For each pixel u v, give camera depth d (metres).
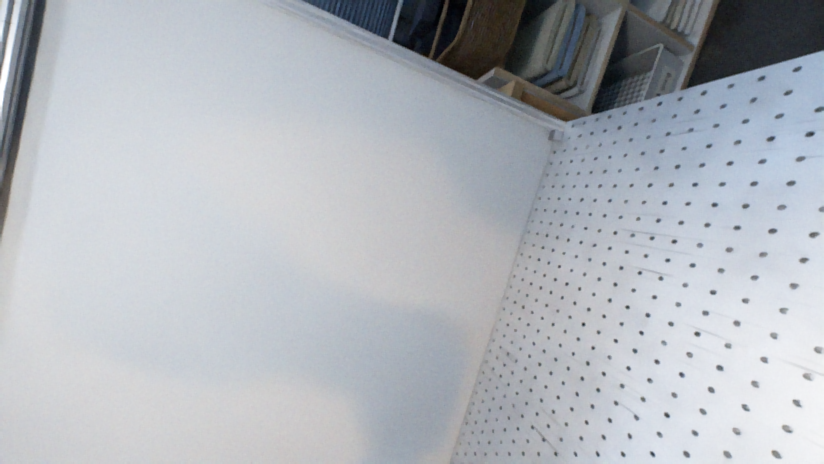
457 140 0.563
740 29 0.965
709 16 1.039
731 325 0.302
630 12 0.966
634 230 0.417
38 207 0.421
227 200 0.480
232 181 0.478
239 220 0.488
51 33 0.398
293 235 0.513
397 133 0.533
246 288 0.506
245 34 0.453
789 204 0.286
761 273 0.292
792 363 0.261
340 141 0.510
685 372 0.327
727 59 0.978
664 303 0.361
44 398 0.456
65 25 0.400
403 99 0.527
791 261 0.276
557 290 0.513
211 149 0.464
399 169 0.543
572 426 0.429
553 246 0.546
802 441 0.246
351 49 0.494
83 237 0.439
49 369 0.452
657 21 1.043
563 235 0.531
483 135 0.574
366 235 0.545
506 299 0.629
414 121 0.537
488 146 0.580
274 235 0.505
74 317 0.451
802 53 0.816
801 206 0.279
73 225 0.434
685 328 0.336
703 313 0.327
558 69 0.949
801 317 0.263
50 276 0.436
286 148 0.490
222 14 0.442
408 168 0.547
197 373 0.506
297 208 0.508
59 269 0.437
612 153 0.480
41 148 0.413
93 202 0.436
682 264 0.354
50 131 0.412
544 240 0.570
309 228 0.518
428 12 0.931
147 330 0.478
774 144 0.306
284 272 0.518
